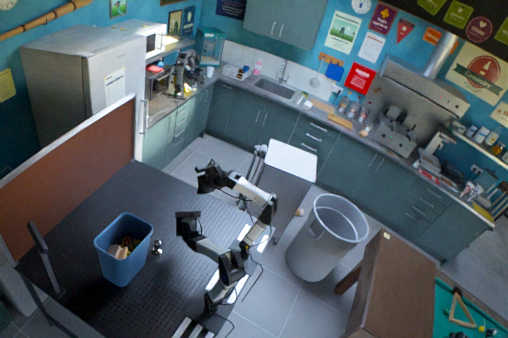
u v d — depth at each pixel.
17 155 2.277
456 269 2.768
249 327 2.467
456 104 1.781
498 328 1.538
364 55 2.362
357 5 2.040
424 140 2.493
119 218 1.532
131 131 2.016
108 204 1.982
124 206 1.972
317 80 2.912
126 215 1.549
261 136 3.411
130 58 1.759
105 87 1.741
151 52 2.308
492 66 1.539
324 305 2.561
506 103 1.627
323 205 2.478
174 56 3.273
